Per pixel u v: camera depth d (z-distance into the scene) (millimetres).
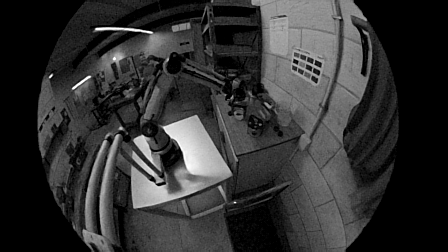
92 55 2070
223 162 491
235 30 1166
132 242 490
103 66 3096
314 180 464
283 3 327
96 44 1292
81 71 1658
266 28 626
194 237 757
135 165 258
